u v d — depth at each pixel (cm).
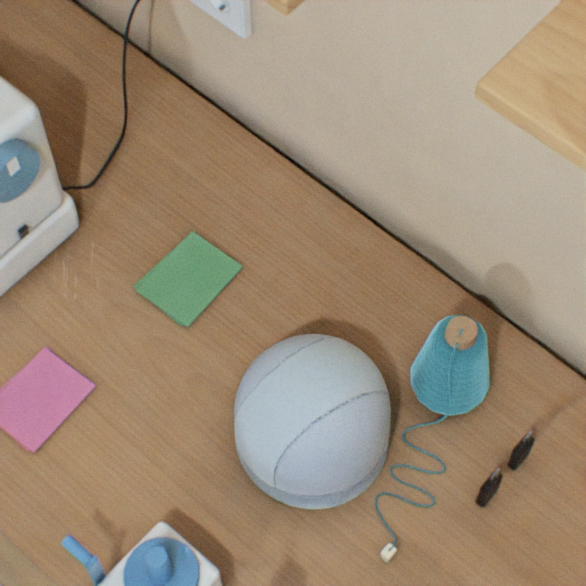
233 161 173.2
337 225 168.4
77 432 154.7
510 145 138.4
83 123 176.2
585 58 103.3
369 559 147.3
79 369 158.7
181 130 175.6
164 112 177.0
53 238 163.4
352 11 141.7
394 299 163.3
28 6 185.9
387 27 139.1
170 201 170.2
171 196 170.6
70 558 147.4
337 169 170.1
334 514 149.9
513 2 121.6
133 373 158.4
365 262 165.8
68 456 153.3
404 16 135.5
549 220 143.2
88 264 165.7
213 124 176.1
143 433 154.7
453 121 142.8
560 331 158.7
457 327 144.0
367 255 166.3
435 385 149.5
